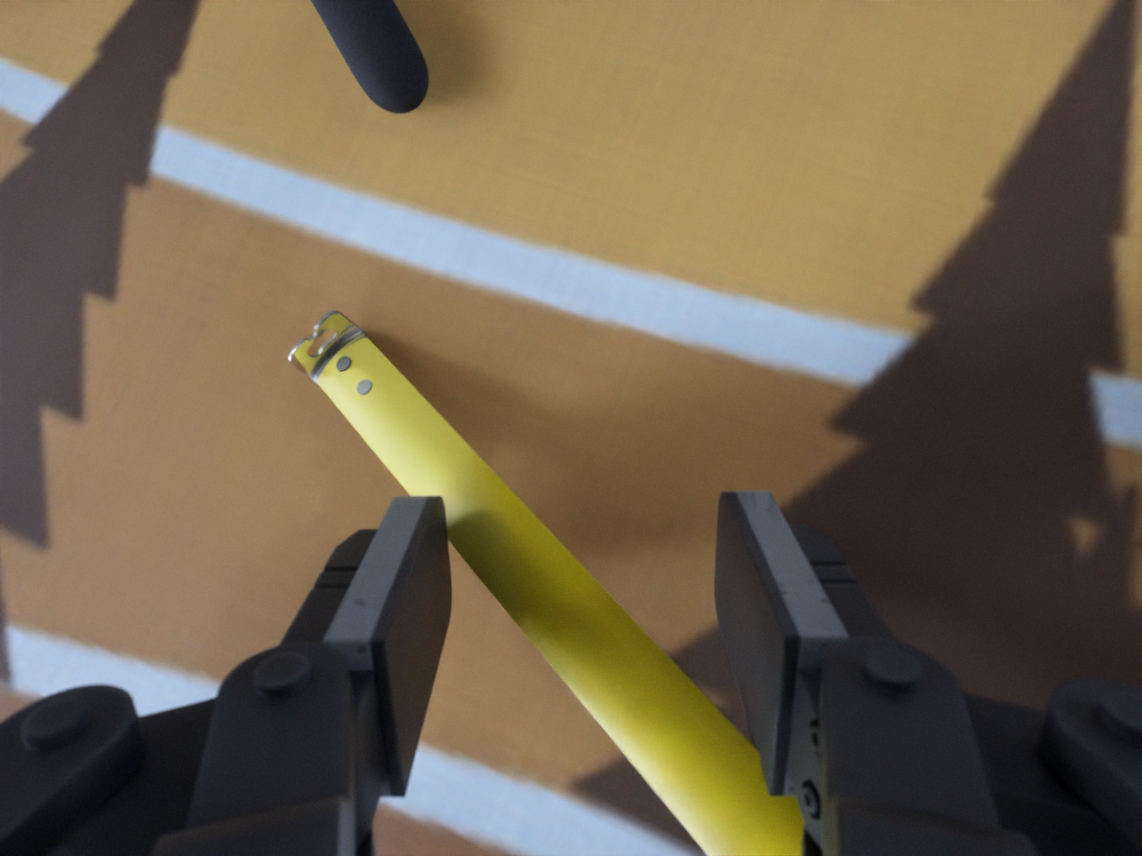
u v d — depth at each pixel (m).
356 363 0.137
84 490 0.145
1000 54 0.134
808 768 0.076
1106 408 0.119
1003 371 0.123
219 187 0.154
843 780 0.059
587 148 0.143
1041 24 0.134
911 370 0.125
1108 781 0.060
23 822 0.058
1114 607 0.113
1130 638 0.112
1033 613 0.115
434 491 0.120
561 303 0.137
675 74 0.143
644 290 0.135
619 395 0.132
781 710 0.081
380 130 0.151
